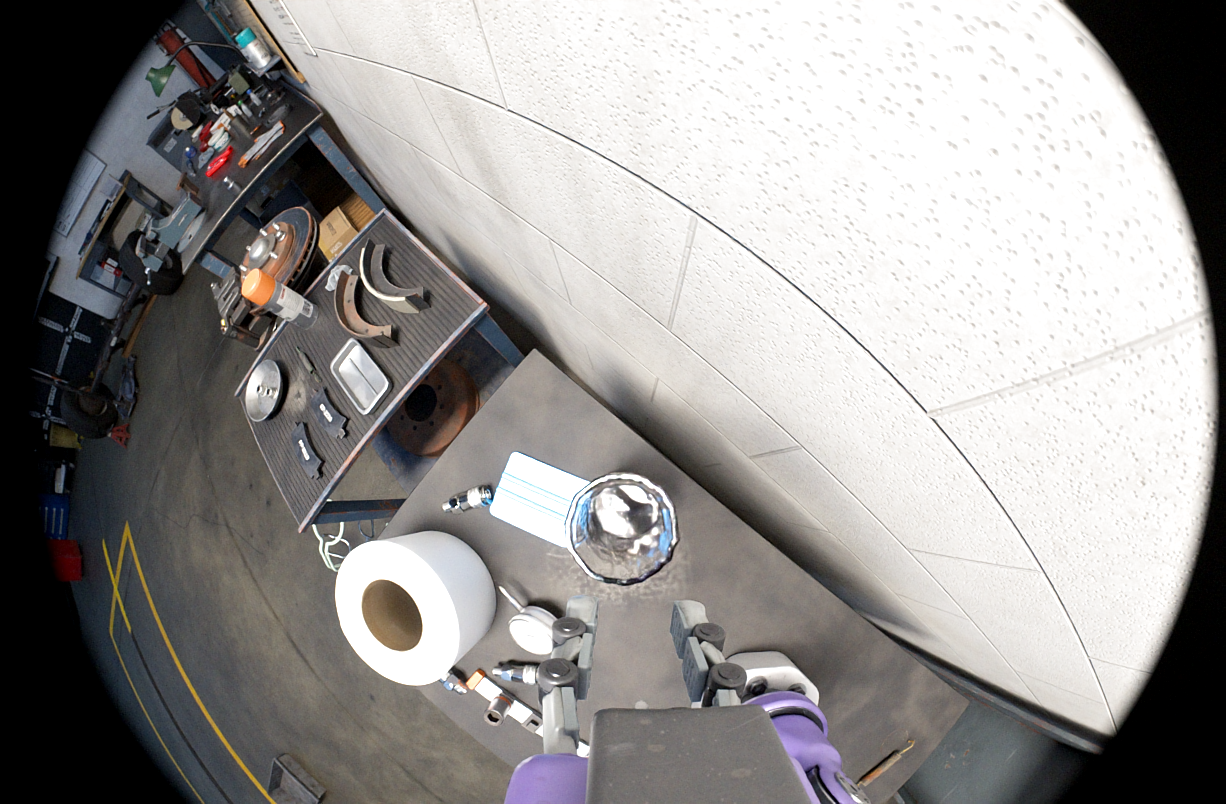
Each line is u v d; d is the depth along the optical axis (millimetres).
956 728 423
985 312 113
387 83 346
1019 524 165
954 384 156
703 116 151
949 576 307
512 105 245
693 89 140
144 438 1482
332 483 593
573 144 245
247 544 1326
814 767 186
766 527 1008
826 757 190
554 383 438
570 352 1106
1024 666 256
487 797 1055
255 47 436
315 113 767
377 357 659
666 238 273
